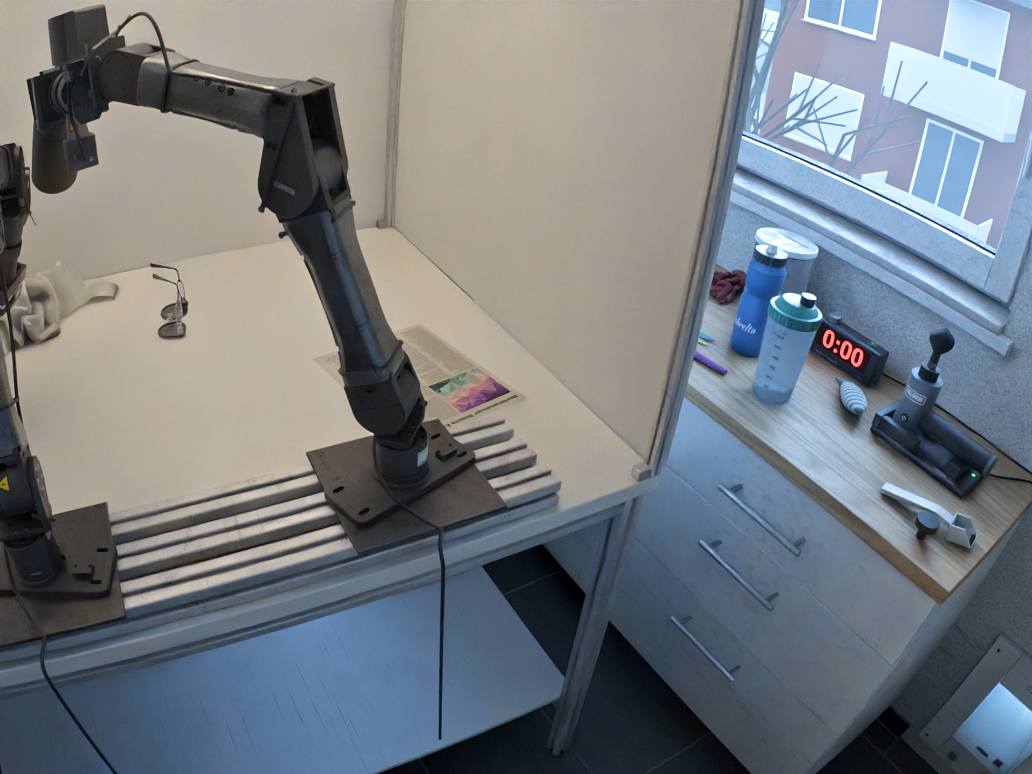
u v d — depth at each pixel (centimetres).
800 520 109.1
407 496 82.4
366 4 134.7
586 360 109.0
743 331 132.9
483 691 131.5
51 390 99.4
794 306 112.6
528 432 104.4
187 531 74.9
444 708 127.2
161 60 61.6
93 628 63.5
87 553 67.2
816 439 113.9
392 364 76.3
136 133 123.3
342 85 142.2
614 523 103.1
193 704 118.2
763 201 153.0
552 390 114.1
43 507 60.2
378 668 133.2
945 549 92.5
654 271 91.2
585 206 100.7
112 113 118.2
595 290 103.2
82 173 120.7
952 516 95.4
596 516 98.0
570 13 92.7
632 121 87.8
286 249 150.5
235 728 115.8
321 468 86.1
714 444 123.1
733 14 68.9
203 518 78.3
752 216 160.0
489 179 122.5
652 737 148.4
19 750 97.9
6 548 59.0
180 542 74.0
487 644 141.5
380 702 126.5
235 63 127.2
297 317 125.9
